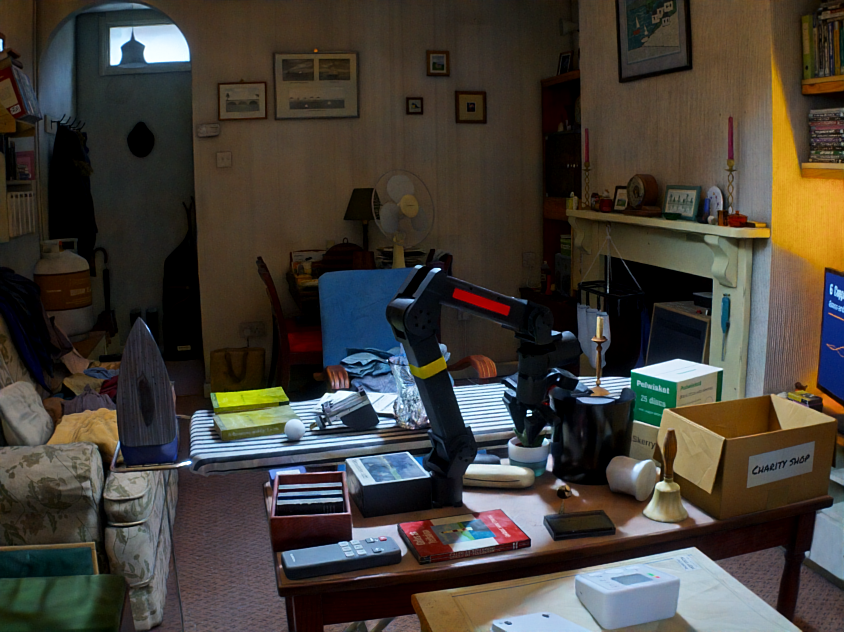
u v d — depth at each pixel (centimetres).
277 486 139.8
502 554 125.3
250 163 473.9
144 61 516.3
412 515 141.4
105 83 573.0
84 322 415.7
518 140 508.9
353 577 118.9
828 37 235.7
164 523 272.5
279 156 477.1
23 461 209.9
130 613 192.7
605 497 146.3
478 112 498.6
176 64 582.0
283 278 491.0
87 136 577.2
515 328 145.8
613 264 387.7
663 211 315.2
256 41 461.0
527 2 493.6
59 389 292.8
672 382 155.1
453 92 493.8
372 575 119.5
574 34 501.1
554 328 473.2
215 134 463.1
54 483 209.0
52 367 293.8
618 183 366.0
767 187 257.3
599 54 371.7
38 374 276.4
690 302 335.9
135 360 160.7
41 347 280.7
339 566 119.5
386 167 493.1
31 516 212.4
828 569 232.7
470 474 152.1
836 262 266.4
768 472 134.2
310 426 172.8
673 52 305.6
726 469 131.4
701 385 159.1
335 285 368.9
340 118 481.1
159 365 162.0
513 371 534.9
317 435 169.6
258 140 472.4
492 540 127.4
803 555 142.6
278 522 126.4
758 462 133.1
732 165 269.0
